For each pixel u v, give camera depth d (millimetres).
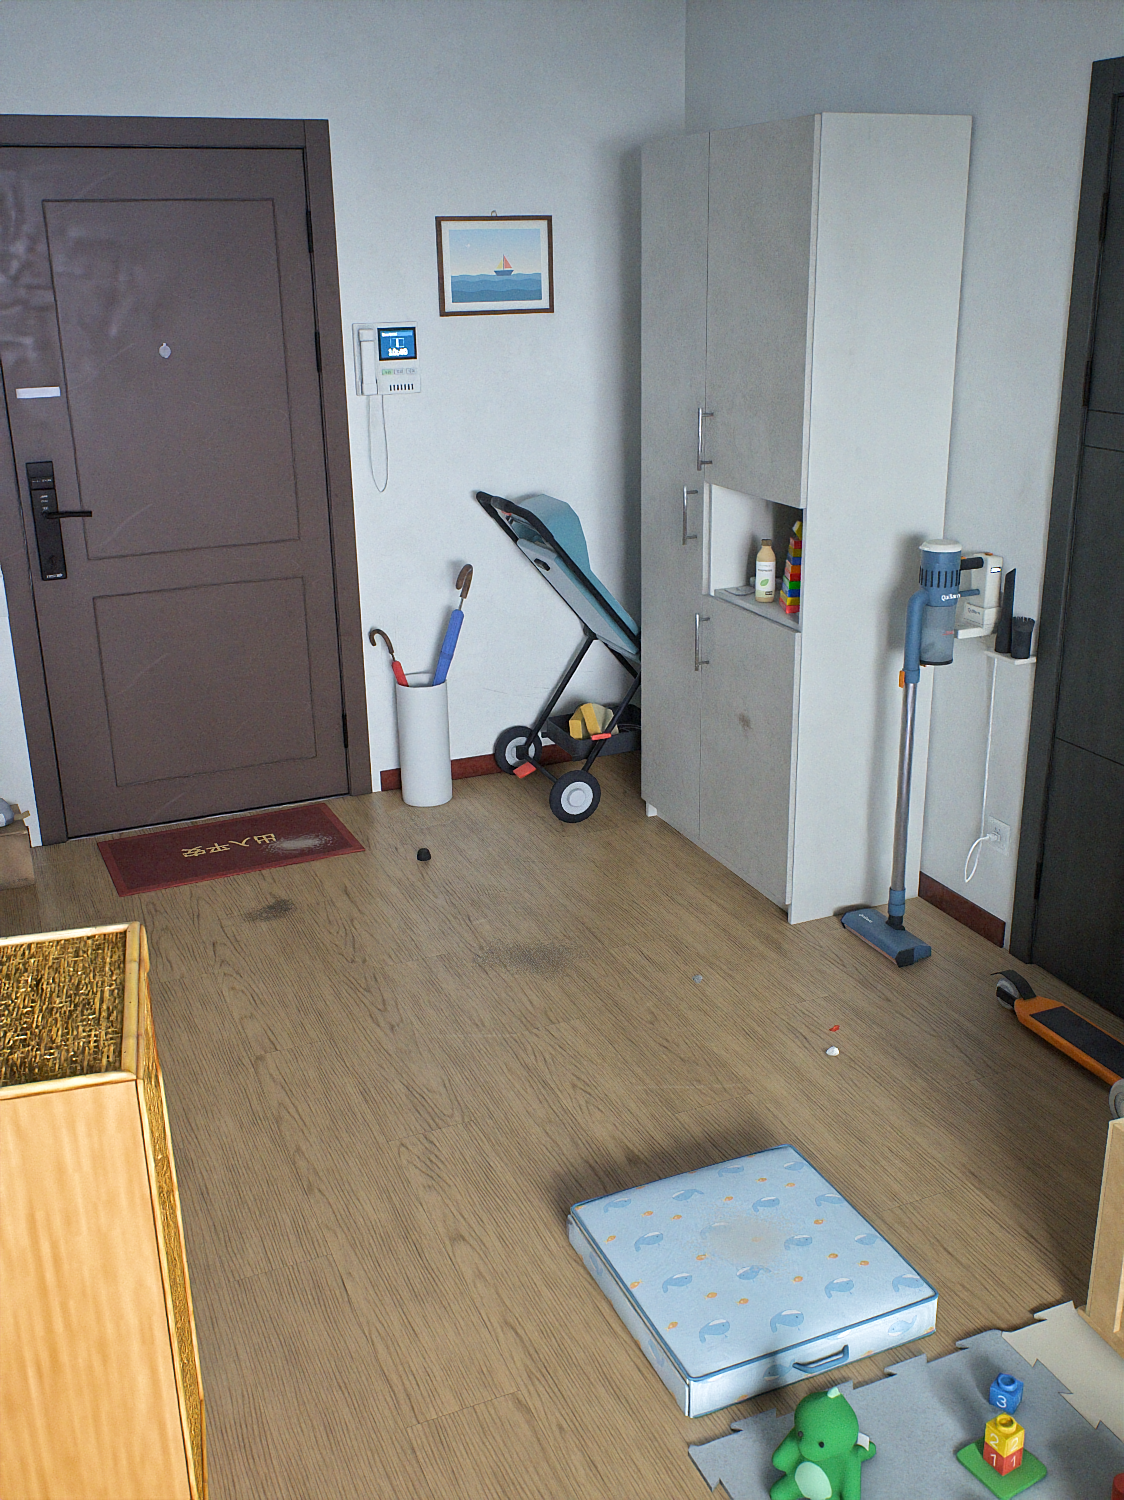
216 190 4200
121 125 4041
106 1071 1665
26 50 3907
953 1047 3321
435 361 4606
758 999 3549
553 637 5064
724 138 3632
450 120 4402
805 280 3391
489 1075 3244
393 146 4359
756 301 3604
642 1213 2619
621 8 4506
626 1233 2570
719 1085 3188
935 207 3453
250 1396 2343
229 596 4569
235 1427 2282
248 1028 3461
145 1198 1699
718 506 4020
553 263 4663
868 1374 2364
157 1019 3510
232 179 4208
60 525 4282
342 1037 3413
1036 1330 2439
